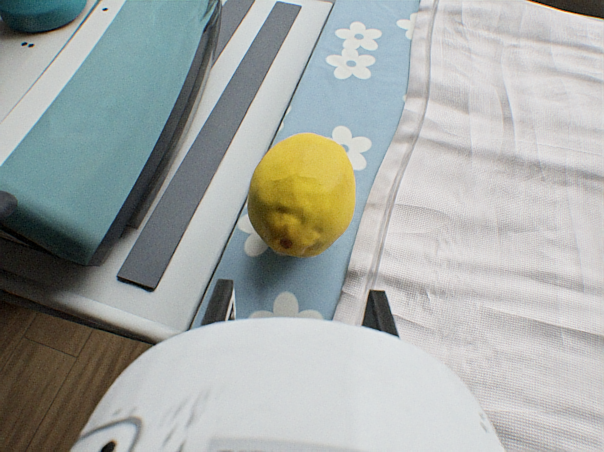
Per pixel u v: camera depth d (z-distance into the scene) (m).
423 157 0.209
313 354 0.050
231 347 0.052
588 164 0.209
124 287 0.187
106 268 0.192
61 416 0.900
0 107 0.139
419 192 0.197
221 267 0.178
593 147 0.215
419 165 0.206
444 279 0.173
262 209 0.143
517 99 0.233
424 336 0.159
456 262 0.177
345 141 0.216
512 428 0.138
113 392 0.053
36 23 0.156
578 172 0.206
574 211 0.193
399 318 0.163
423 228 0.186
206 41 0.263
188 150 0.231
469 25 0.267
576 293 0.171
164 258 0.193
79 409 0.909
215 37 0.271
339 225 0.147
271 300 0.169
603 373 0.152
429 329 0.161
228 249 0.183
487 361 0.154
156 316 0.180
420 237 0.184
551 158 0.210
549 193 0.198
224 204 0.212
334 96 0.234
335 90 0.237
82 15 0.169
